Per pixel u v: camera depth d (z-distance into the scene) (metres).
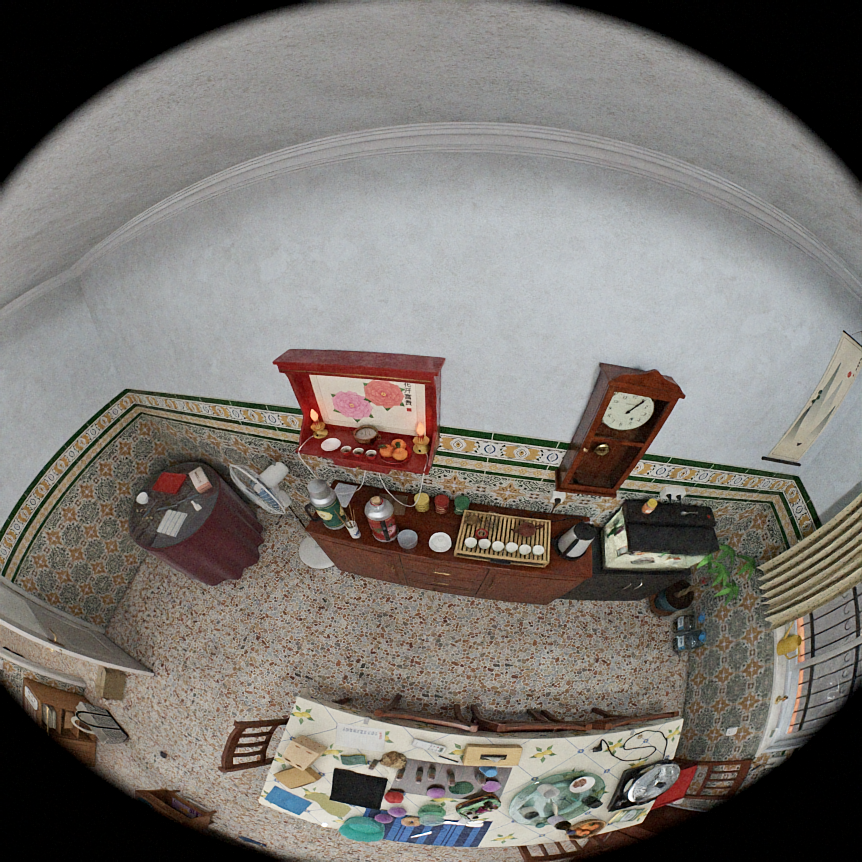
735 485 1.208
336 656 1.624
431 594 2.048
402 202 0.718
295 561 2.220
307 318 1.097
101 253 0.854
